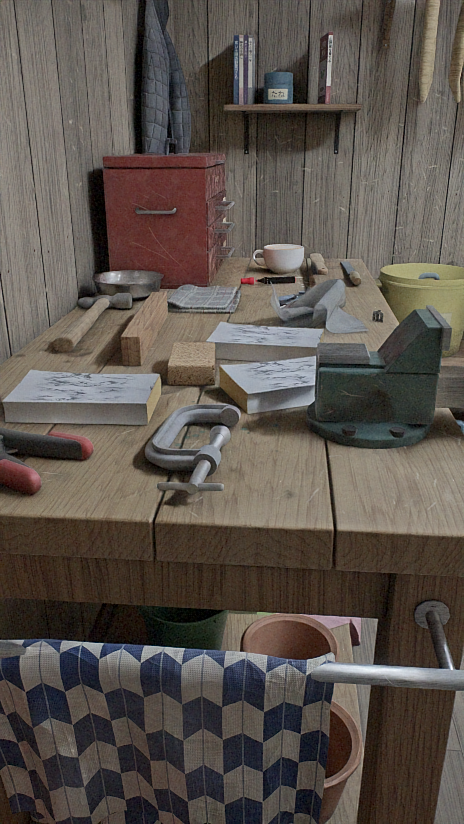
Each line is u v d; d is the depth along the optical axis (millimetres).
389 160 2533
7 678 576
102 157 1570
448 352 2406
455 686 542
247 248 2709
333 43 2400
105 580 679
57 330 1187
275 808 611
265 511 601
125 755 611
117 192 1448
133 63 1840
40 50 1170
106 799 632
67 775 597
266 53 2432
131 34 1808
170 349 1076
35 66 1150
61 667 568
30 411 789
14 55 1063
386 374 722
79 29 1375
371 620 1708
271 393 819
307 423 784
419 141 2498
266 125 2525
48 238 1237
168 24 2321
